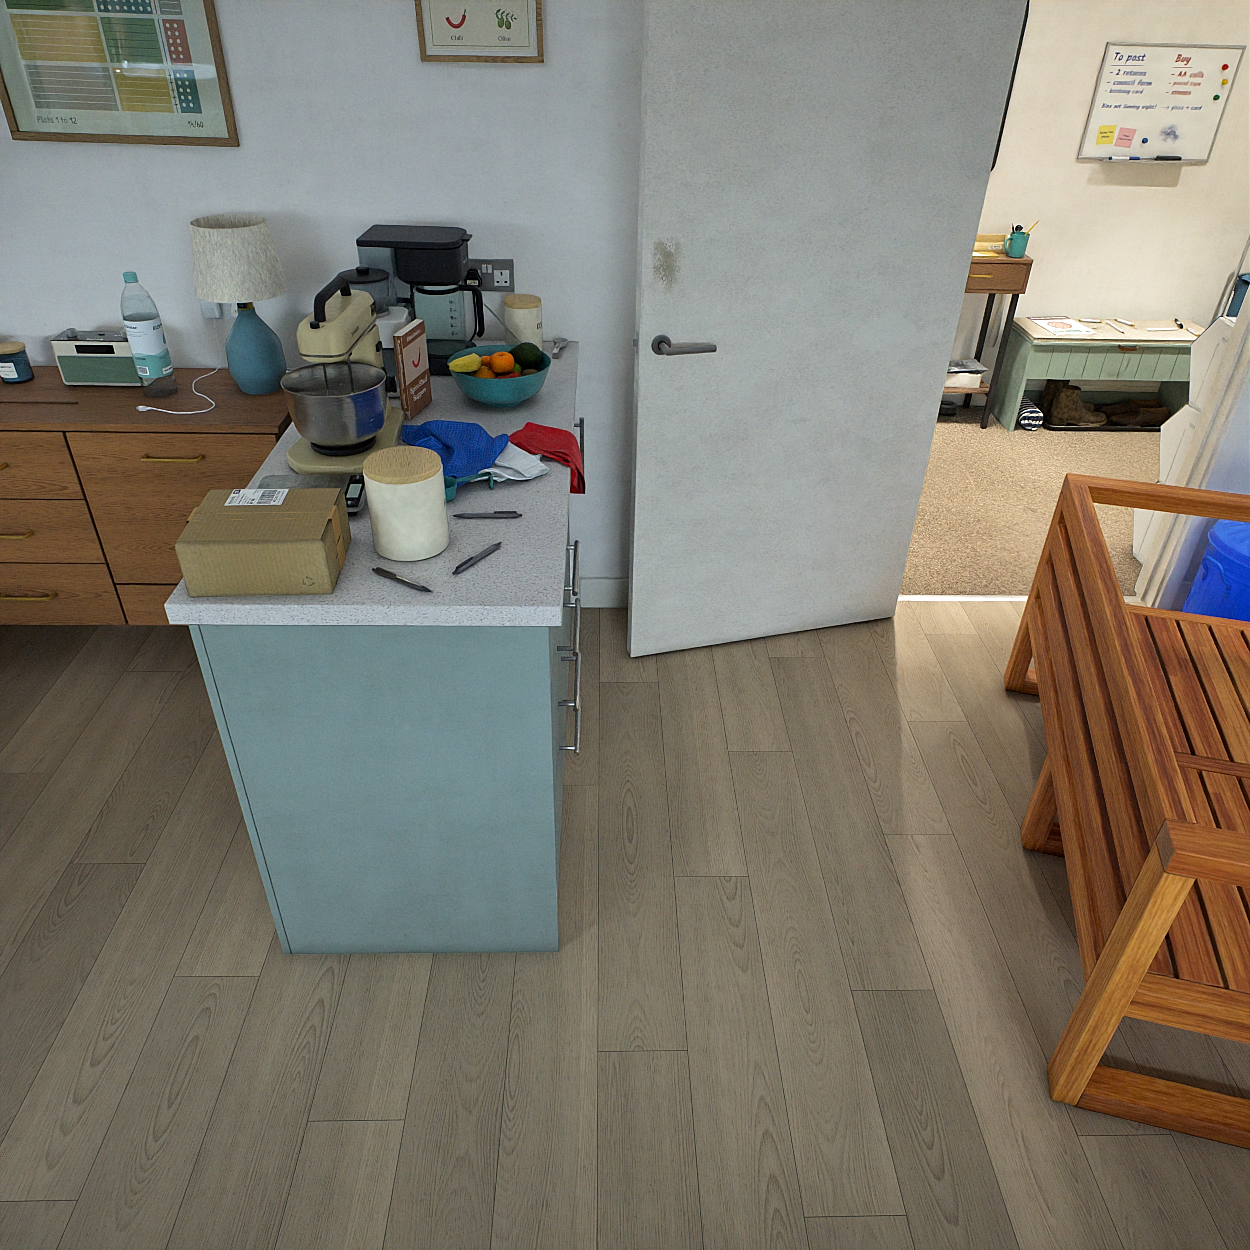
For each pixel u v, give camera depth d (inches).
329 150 95.90
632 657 117.96
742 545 112.76
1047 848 92.18
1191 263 178.38
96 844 90.72
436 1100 70.94
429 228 94.48
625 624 123.96
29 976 78.76
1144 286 180.54
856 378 104.72
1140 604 131.18
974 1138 69.59
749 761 102.72
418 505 63.98
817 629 124.11
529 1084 72.14
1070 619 89.18
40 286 102.54
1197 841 57.26
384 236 91.13
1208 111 163.72
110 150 95.36
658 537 108.70
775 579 117.07
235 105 93.44
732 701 111.23
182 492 98.01
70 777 98.10
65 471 96.35
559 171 97.57
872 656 119.41
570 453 81.44
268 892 76.63
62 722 105.18
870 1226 64.47
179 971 79.50
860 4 83.93
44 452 95.14
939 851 92.67
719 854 91.65
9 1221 63.40
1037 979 80.93
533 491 75.70
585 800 97.23
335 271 102.51
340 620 62.01
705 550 111.61
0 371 100.88
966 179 95.71
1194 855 56.41
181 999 77.35
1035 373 175.04
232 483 97.60
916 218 96.46
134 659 115.08
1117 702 71.59
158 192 97.64
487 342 106.19
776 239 93.45
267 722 66.73
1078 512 93.20
